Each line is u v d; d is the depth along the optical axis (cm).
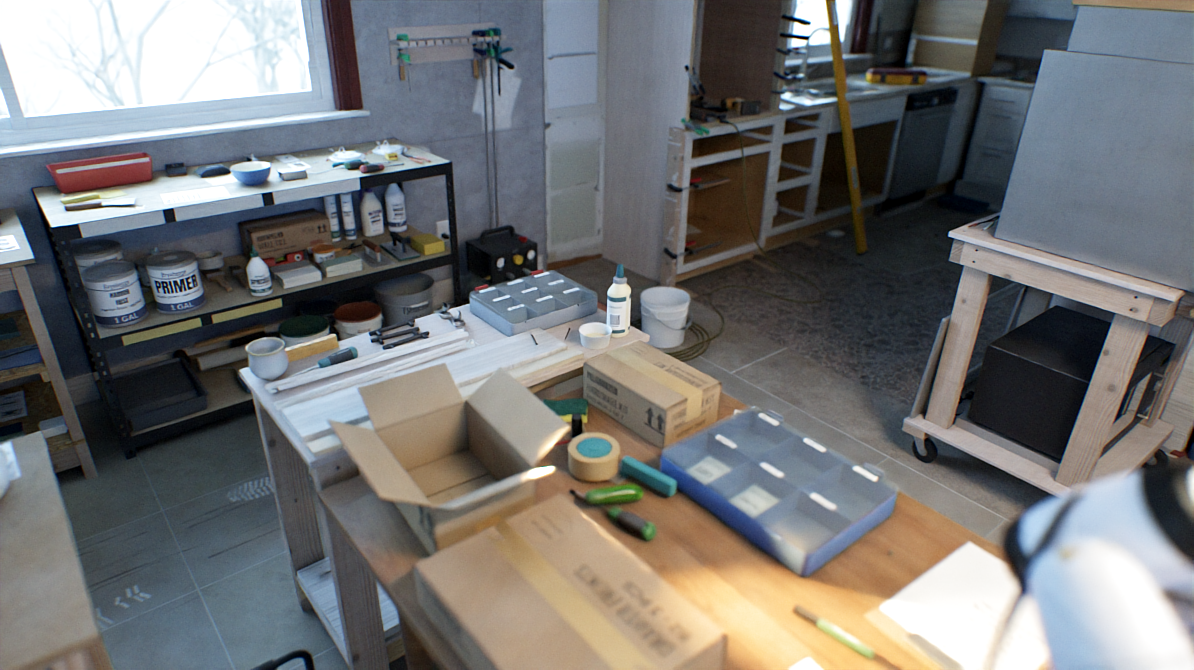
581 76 421.3
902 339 386.3
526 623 113.9
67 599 115.2
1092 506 75.0
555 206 443.3
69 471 279.7
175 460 286.7
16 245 246.1
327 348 198.8
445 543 135.1
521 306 210.6
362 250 346.0
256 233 320.8
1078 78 216.8
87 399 320.8
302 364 192.2
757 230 472.2
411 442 157.4
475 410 157.9
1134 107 208.4
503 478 154.4
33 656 106.0
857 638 123.5
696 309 414.5
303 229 333.1
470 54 372.6
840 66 458.8
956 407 279.9
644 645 110.6
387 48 347.8
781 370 356.0
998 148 568.2
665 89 398.5
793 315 409.5
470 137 391.5
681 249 425.6
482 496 125.6
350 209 352.9
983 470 289.8
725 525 147.2
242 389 315.8
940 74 570.7
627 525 143.8
